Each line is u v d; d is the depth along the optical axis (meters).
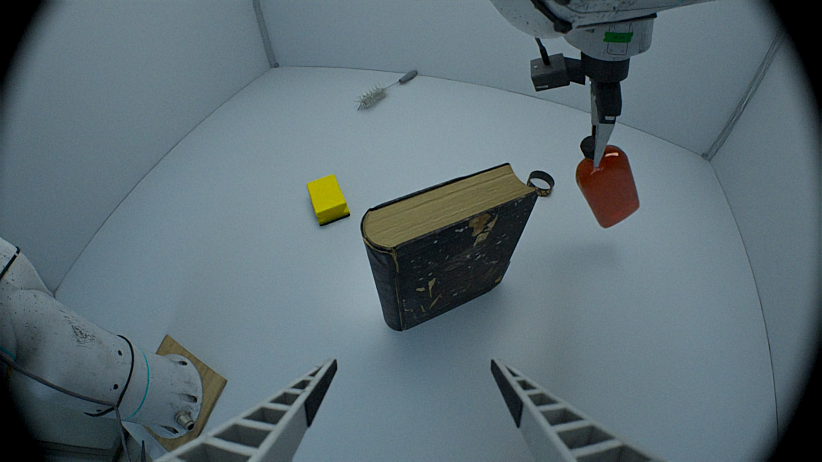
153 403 0.302
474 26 0.829
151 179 0.775
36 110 0.377
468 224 0.312
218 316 0.505
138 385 0.282
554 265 0.551
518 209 0.336
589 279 0.528
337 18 0.949
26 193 0.403
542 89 0.304
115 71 0.566
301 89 1.027
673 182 0.690
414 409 0.411
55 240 0.511
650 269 0.529
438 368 0.449
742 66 0.491
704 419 0.325
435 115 0.868
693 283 0.496
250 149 0.814
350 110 0.905
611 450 0.053
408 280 0.350
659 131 0.811
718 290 0.476
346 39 1.014
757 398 0.311
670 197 0.654
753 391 0.323
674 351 0.417
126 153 0.699
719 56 0.520
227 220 0.650
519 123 0.841
